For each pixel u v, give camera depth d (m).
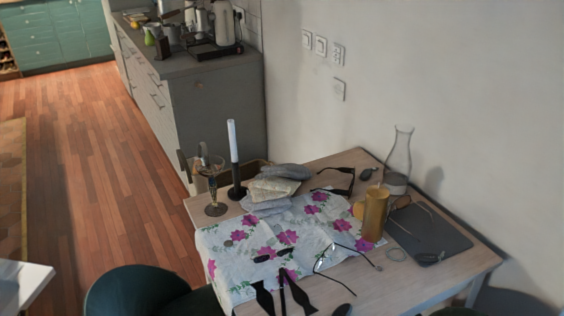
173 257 2.211
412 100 1.368
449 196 1.344
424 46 1.251
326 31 1.696
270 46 2.206
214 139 2.444
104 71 4.696
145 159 3.059
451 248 1.204
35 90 4.282
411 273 1.133
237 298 1.075
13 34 4.305
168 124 2.470
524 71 0.988
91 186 2.785
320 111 1.935
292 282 1.117
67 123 3.602
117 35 3.444
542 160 1.014
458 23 1.117
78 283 2.071
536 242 1.097
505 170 1.121
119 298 1.215
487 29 1.044
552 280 1.084
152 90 2.646
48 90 4.269
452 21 1.132
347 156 1.651
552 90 0.940
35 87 4.354
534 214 1.078
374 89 1.530
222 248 1.234
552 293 1.095
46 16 4.376
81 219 2.495
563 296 1.067
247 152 2.619
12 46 4.356
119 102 3.947
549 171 1.005
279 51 2.129
